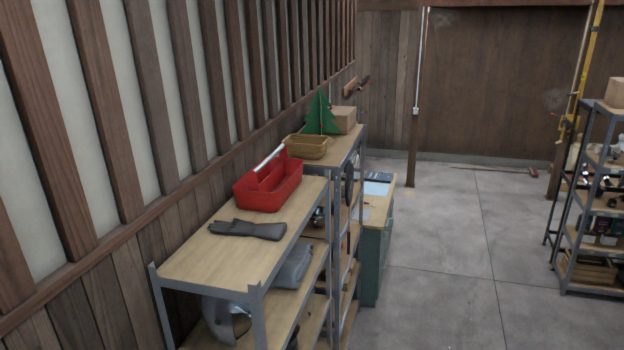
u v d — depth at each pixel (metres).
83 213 1.142
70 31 1.077
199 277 1.415
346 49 4.328
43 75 0.981
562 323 3.540
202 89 1.735
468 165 6.942
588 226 3.835
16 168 0.968
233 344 1.640
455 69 6.442
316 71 3.392
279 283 1.958
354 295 3.809
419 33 5.280
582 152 3.681
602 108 3.335
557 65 6.016
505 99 6.415
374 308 3.792
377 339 3.443
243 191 1.811
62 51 1.060
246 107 2.097
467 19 6.103
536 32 5.918
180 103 1.592
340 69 4.173
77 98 1.121
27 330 0.998
